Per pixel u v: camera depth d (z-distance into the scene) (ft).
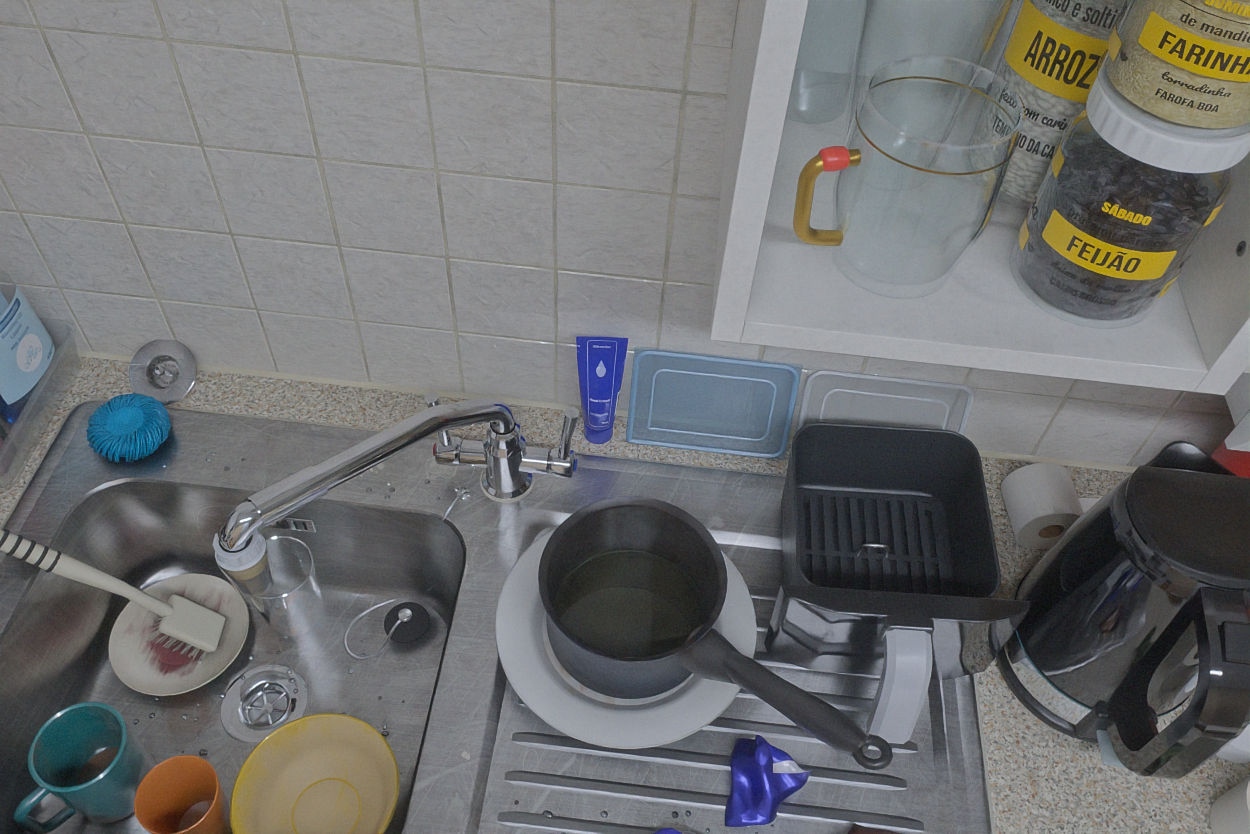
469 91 2.665
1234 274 1.842
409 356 3.517
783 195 2.155
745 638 3.043
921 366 3.292
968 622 2.732
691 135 2.701
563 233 3.012
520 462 3.268
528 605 3.079
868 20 2.342
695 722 2.872
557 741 2.886
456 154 2.828
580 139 2.745
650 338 3.321
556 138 2.753
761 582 3.245
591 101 2.650
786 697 2.557
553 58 2.569
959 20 2.320
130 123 2.863
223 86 2.733
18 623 3.052
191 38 2.628
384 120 2.764
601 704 2.914
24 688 3.092
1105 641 2.618
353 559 3.555
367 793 3.191
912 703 2.735
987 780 2.862
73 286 3.419
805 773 2.749
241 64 2.674
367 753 3.207
